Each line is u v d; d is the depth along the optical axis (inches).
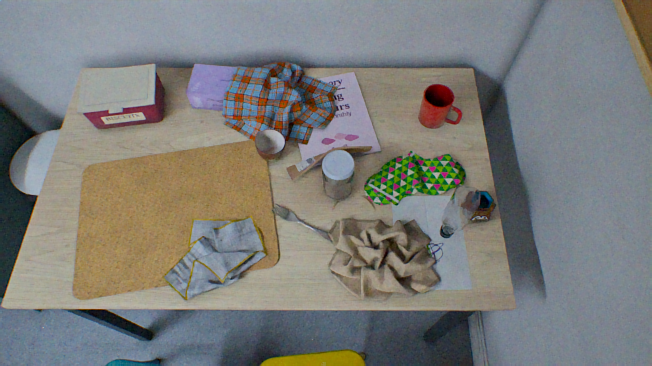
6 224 61.22
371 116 49.18
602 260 35.01
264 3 45.28
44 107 60.71
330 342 66.33
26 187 56.17
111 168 46.12
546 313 44.19
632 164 31.52
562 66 41.21
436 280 40.29
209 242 42.10
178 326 67.45
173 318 67.99
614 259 33.51
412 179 44.76
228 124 48.63
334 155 41.04
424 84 51.19
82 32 48.81
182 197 44.58
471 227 43.17
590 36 36.72
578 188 38.47
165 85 51.25
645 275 30.18
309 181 45.52
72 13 46.52
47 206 44.34
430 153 46.98
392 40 49.64
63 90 57.52
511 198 52.97
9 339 66.68
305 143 47.25
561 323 41.28
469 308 39.74
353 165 40.49
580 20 38.22
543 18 44.98
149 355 65.59
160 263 41.48
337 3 45.24
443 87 46.51
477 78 55.13
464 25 47.70
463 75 51.78
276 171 46.06
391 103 49.98
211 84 47.79
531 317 47.54
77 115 49.37
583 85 37.73
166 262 41.52
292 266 41.46
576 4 38.86
